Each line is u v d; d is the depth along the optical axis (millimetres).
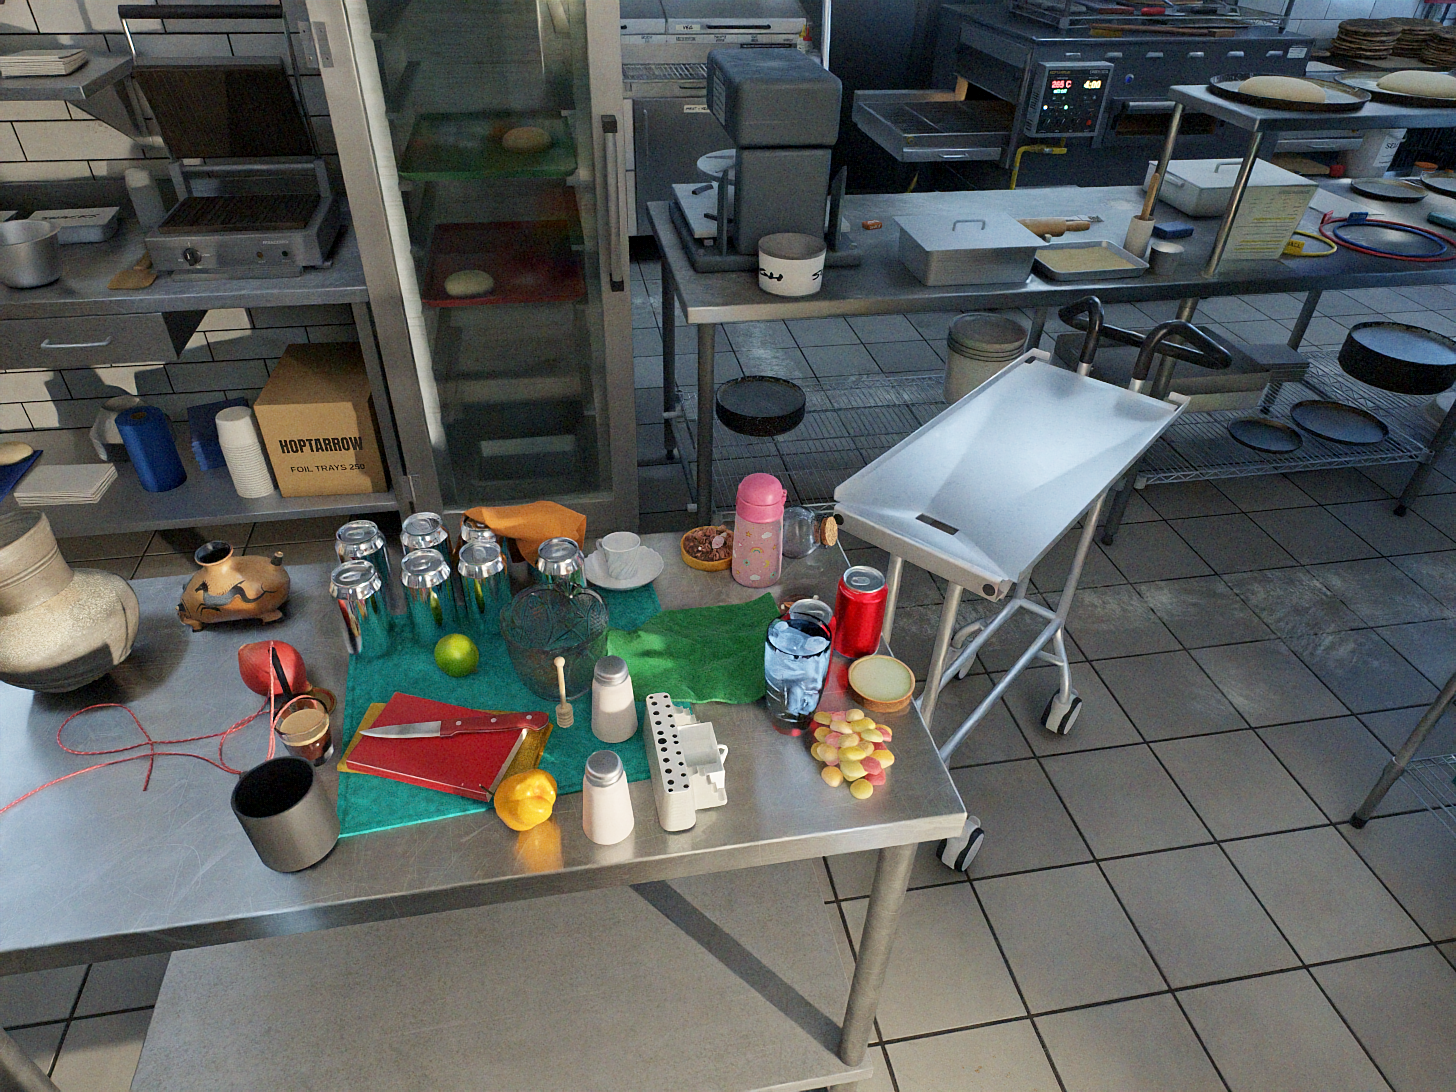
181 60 2229
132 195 2619
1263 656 2605
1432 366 3264
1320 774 2271
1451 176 3280
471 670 1200
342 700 1182
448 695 1187
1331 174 5437
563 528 1280
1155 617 2730
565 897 1719
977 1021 1772
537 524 1277
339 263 2400
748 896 1728
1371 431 3115
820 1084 1488
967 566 1407
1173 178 2915
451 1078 1463
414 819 1035
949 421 1778
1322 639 2668
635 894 1727
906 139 4016
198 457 2765
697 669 1229
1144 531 3079
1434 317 4600
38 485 2638
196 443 2738
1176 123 2527
